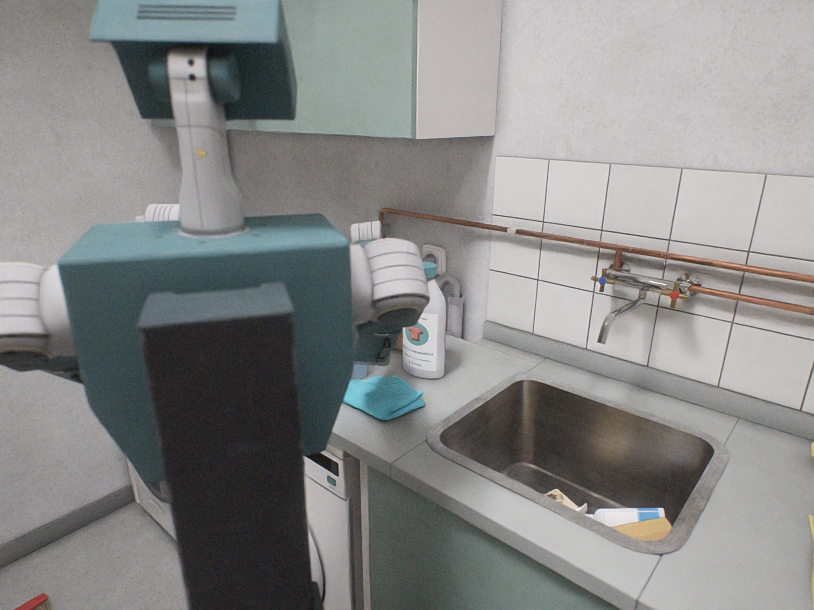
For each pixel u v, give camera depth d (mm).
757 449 1052
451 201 1534
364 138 1691
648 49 1110
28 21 1618
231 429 519
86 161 1820
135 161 1937
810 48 945
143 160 1957
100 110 1816
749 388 1142
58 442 1960
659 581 754
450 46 1182
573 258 1327
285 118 674
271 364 510
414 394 1186
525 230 1366
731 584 750
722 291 1105
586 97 1216
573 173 1273
